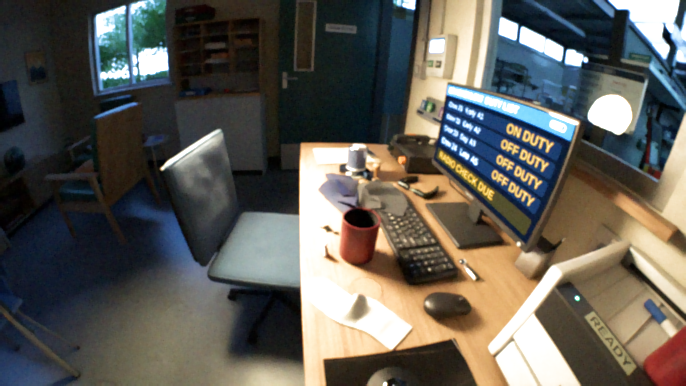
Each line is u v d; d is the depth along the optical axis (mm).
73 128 2255
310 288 508
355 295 473
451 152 791
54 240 1341
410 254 592
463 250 637
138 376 746
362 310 462
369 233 535
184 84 2240
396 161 1209
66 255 1249
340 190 871
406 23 2566
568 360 196
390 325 433
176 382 783
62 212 1294
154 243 1562
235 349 994
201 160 836
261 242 1032
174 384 772
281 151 2653
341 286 521
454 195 927
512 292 493
